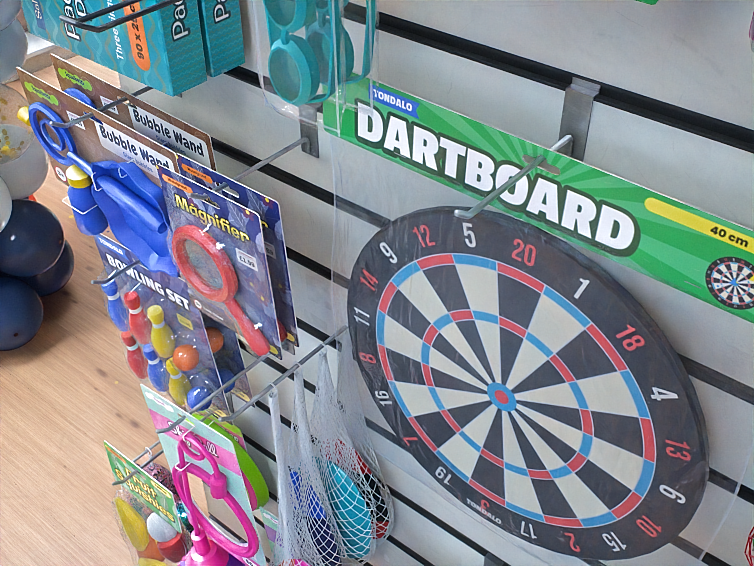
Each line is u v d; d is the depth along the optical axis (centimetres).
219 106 91.9
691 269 58.9
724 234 56.0
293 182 90.8
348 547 108.6
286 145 87.9
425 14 68.4
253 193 76.0
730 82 55.5
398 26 72.5
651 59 58.2
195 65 78.5
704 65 56.1
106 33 79.7
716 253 57.0
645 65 58.7
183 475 103.9
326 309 98.0
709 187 60.1
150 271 97.2
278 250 78.4
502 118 68.7
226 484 99.2
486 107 69.1
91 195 95.3
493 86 67.7
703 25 54.8
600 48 60.2
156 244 95.8
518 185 64.9
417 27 71.3
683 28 55.7
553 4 60.8
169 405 98.2
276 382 86.8
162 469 134.9
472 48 68.8
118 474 122.5
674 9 55.5
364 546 107.4
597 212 61.5
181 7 74.7
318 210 89.8
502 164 64.9
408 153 70.7
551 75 65.3
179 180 78.4
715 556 77.8
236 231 76.8
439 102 72.0
